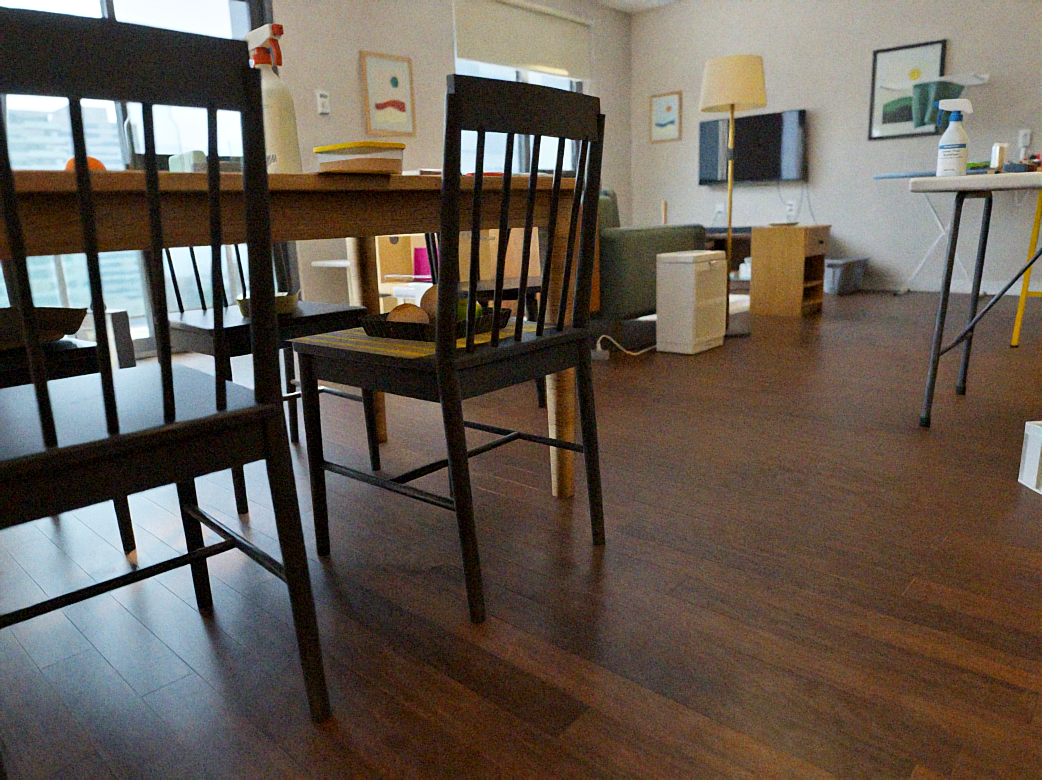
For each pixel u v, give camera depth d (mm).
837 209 5851
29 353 725
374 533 1603
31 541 1625
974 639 1122
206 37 761
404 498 1798
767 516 1607
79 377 1131
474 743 947
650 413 2466
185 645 1195
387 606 1295
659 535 1536
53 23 655
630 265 3585
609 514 1654
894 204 5558
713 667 1084
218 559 1504
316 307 1955
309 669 983
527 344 1286
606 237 3553
